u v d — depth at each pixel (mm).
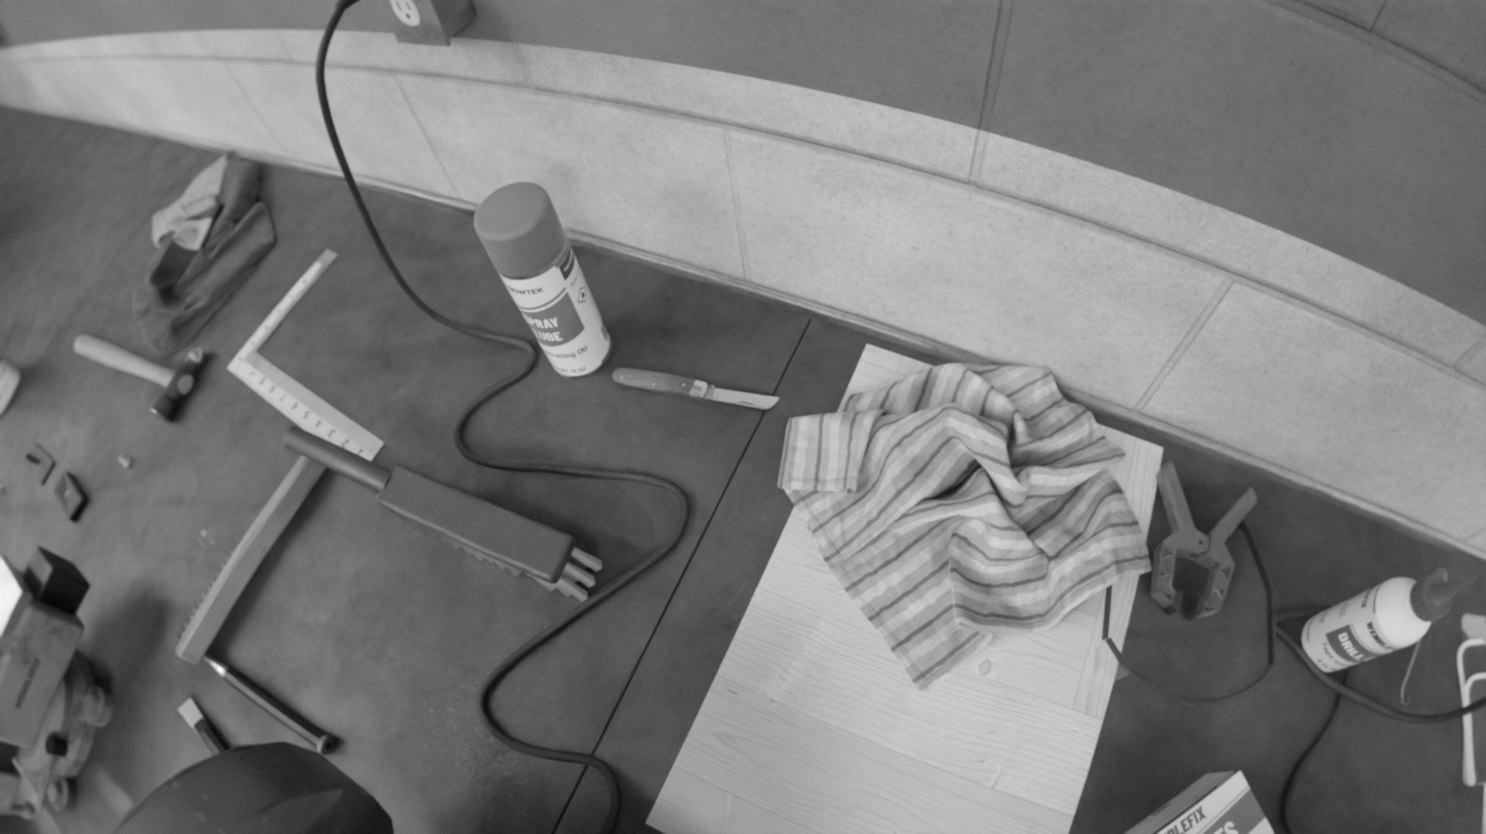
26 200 1063
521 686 529
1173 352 525
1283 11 277
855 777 477
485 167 734
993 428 550
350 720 519
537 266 531
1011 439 587
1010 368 624
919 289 610
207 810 264
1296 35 283
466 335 709
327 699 528
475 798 485
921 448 569
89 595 586
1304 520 536
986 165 464
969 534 536
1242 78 321
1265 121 333
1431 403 414
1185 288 466
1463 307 339
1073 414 591
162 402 674
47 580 478
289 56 690
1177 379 547
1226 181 379
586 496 608
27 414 734
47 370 772
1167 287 474
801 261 649
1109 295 510
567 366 651
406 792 488
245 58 729
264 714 522
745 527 583
